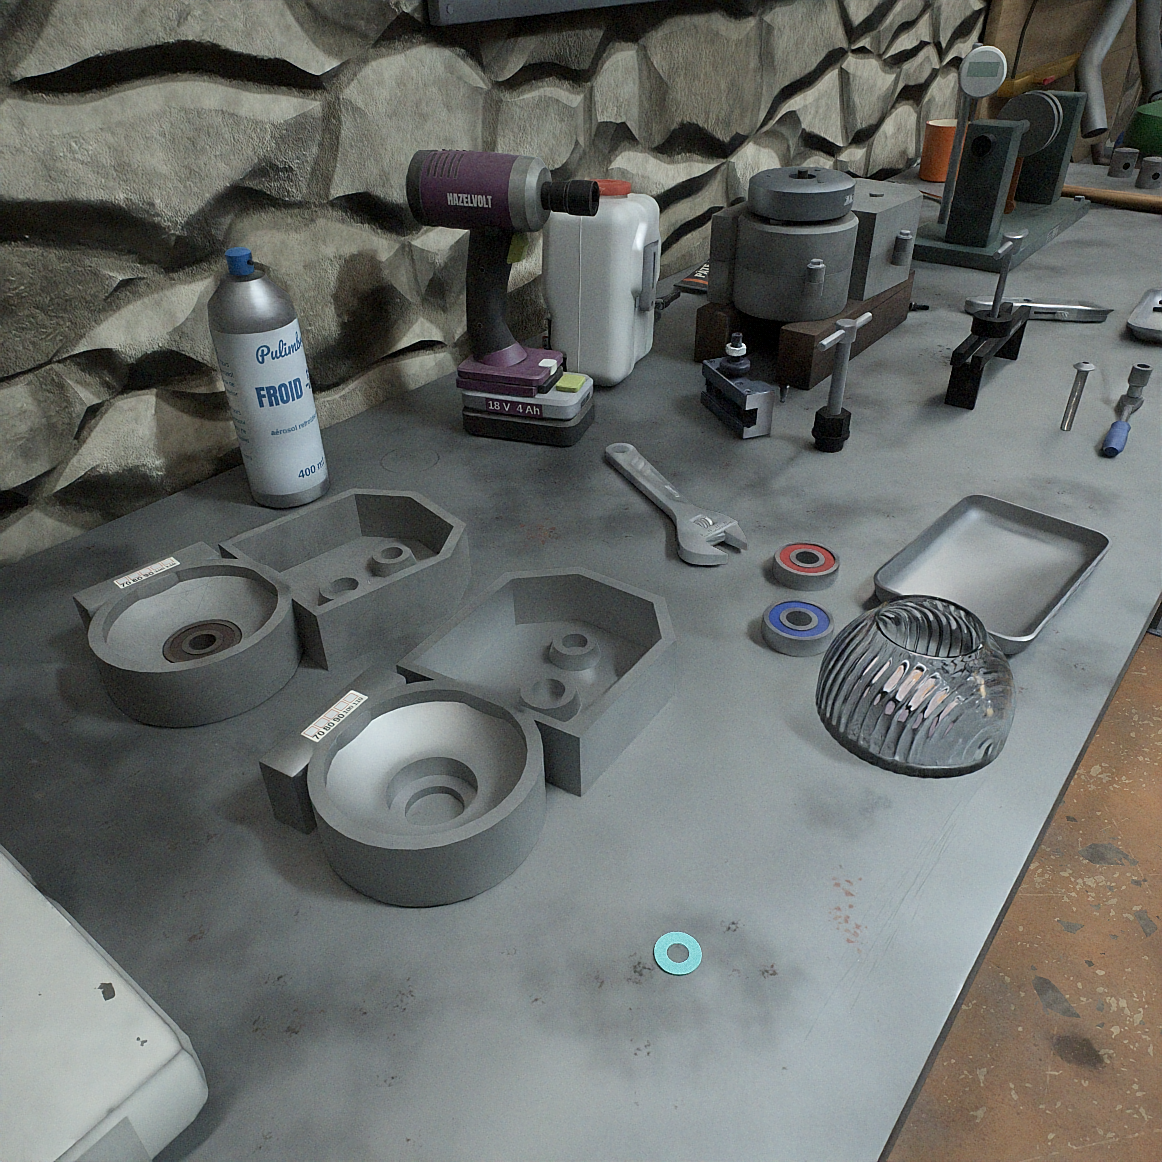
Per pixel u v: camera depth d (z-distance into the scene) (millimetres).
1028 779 525
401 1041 407
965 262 1290
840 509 770
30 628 655
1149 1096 1268
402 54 846
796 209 907
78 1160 321
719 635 635
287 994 426
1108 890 1531
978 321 920
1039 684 589
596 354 947
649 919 454
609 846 491
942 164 1693
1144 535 729
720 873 476
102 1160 330
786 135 1421
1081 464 825
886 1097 385
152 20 676
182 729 569
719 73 1233
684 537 712
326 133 813
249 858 489
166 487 809
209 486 819
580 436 875
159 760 548
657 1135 374
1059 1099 1265
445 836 441
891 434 881
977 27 1849
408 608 633
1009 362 1018
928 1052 400
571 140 1056
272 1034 411
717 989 424
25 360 686
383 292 920
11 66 620
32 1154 317
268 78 756
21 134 637
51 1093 333
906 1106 385
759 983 426
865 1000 419
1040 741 549
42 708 587
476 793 514
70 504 748
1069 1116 1247
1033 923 1483
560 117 1030
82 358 717
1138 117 1935
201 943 448
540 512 774
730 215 961
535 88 986
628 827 501
